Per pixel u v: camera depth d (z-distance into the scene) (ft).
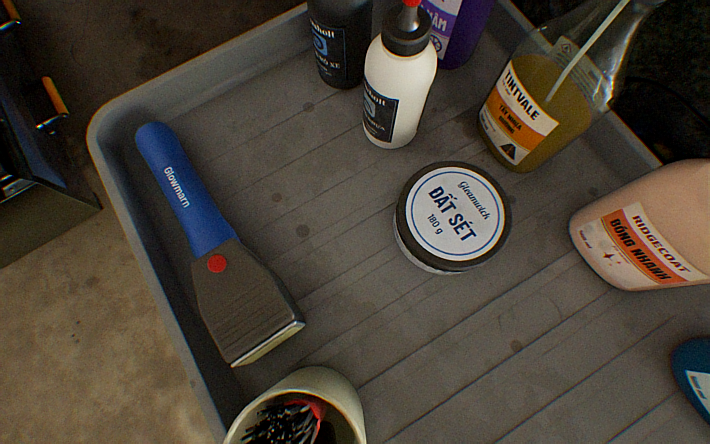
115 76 4.576
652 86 1.557
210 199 1.120
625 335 1.055
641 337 1.052
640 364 1.033
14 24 4.355
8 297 3.860
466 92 1.290
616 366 1.030
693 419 0.991
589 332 1.061
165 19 4.793
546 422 0.998
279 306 0.940
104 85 4.545
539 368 1.039
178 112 1.304
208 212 1.074
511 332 1.068
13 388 3.611
